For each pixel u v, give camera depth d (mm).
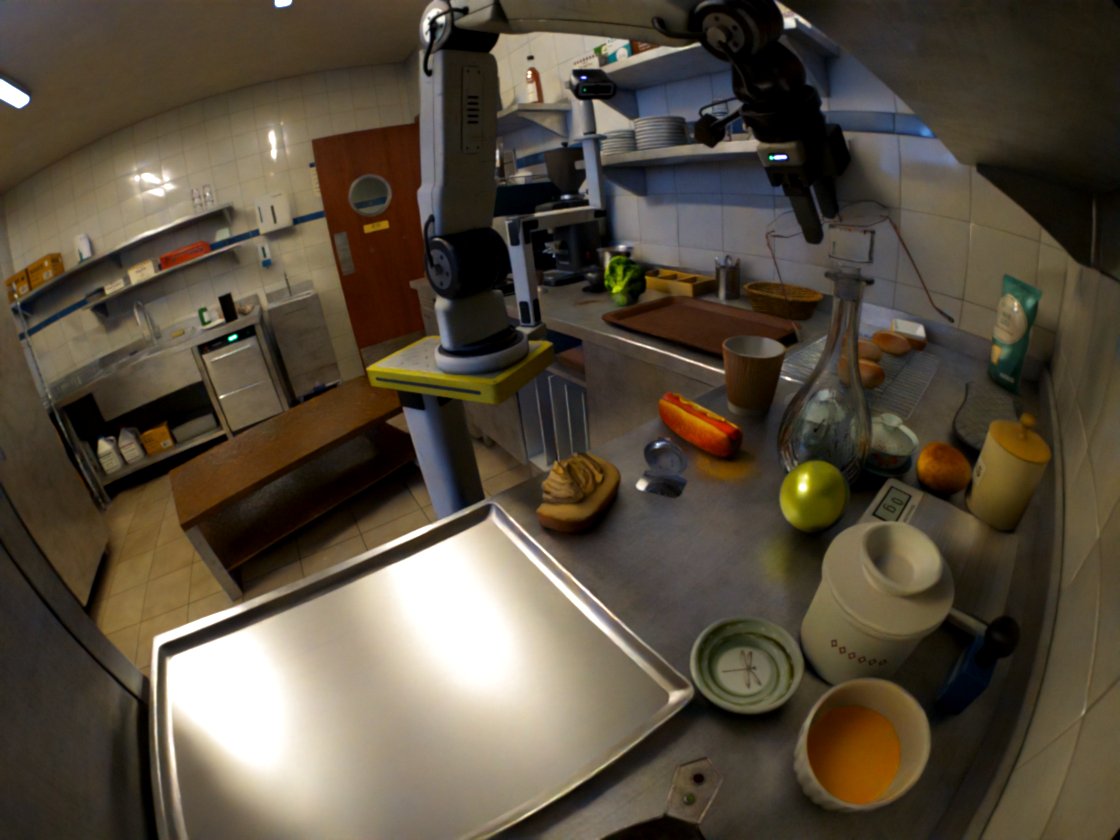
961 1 50
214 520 1760
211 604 1481
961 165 582
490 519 524
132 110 1685
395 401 1996
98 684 229
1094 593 111
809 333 960
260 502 1865
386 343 3518
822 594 282
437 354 607
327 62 2403
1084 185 175
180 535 1919
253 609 400
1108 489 142
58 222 1796
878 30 112
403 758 269
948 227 688
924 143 641
